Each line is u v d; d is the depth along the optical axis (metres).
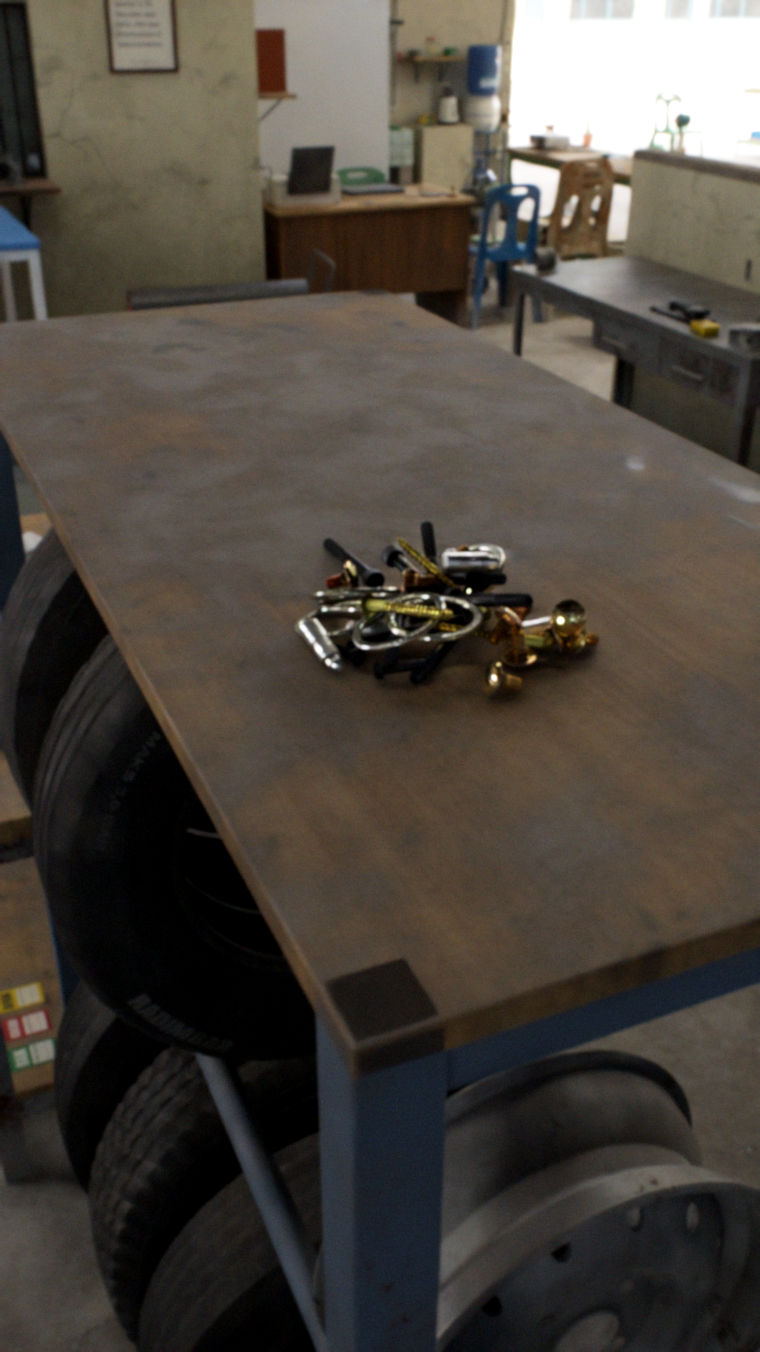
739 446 3.888
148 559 0.824
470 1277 0.857
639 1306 0.974
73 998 1.779
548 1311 0.891
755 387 3.808
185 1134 1.489
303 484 0.947
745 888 0.526
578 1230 0.837
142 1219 1.500
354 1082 0.455
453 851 0.548
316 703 0.660
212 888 1.524
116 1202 1.529
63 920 1.168
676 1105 1.061
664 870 0.537
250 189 6.551
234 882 1.535
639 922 0.507
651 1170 0.899
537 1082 0.959
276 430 1.061
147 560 0.822
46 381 1.189
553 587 0.787
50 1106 2.132
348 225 6.910
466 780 0.597
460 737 0.631
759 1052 2.443
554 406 1.123
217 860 1.528
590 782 0.595
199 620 0.745
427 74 10.250
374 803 0.580
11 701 1.356
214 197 6.496
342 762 0.610
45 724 1.354
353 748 0.621
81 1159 1.734
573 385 1.181
